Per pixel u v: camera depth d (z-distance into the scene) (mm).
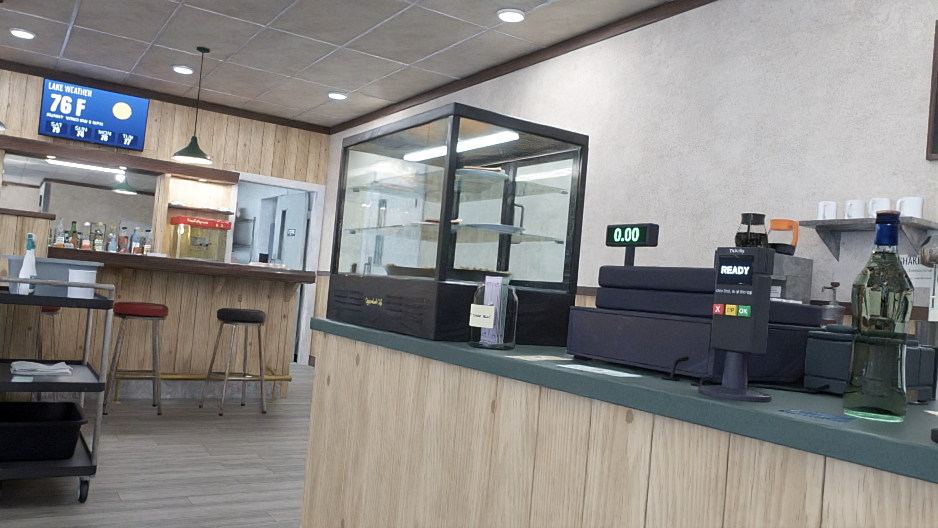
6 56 7163
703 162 4205
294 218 9381
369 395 2121
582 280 4979
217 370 6083
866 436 895
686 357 1389
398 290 2028
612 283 1639
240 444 4525
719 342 1184
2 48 6894
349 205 8434
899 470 859
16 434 3156
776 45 3870
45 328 5421
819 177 3598
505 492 1539
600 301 1665
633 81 4741
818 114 3632
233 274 5719
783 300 1531
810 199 3627
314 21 5430
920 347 1352
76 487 3386
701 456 1132
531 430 1486
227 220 8466
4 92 7310
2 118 7306
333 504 2262
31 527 2840
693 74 4326
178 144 8186
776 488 1022
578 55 5230
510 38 5420
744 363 1162
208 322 6036
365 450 2110
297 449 4527
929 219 3154
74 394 5529
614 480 1281
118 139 7732
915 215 3066
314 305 9074
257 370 6259
